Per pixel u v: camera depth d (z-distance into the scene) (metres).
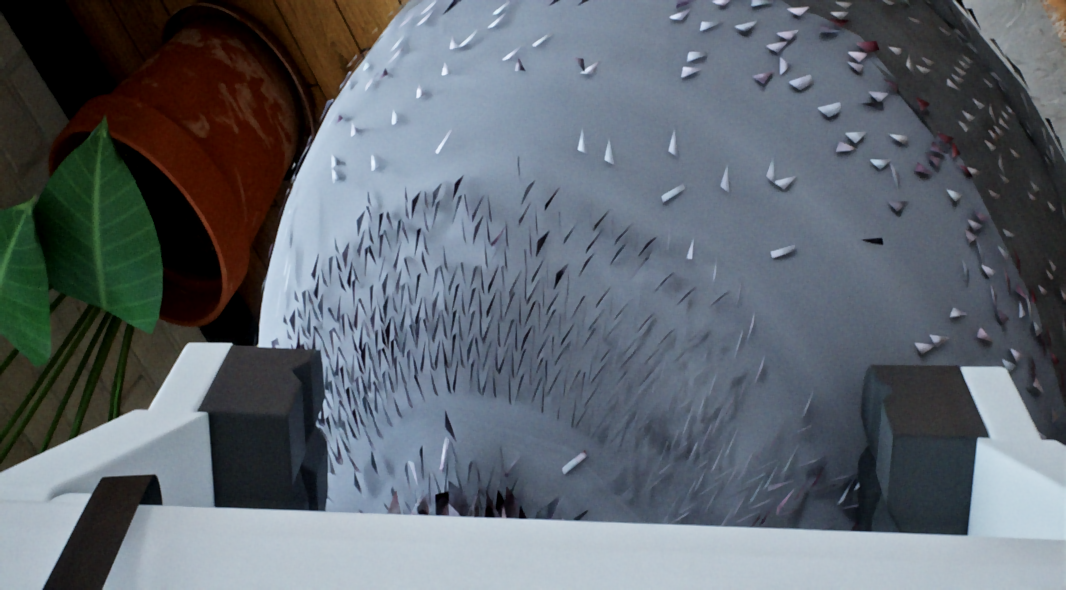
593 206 0.165
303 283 0.187
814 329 0.163
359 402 0.173
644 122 0.169
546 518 0.152
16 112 2.309
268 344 0.197
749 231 0.165
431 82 0.184
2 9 2.287
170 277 2.258
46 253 1.754
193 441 0.145
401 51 0.191
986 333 0.173
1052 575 0.104
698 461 0.158
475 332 0.164
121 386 1.966
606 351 0.160
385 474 0.170
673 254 0.163
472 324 0.165
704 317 0.161
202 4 2.186
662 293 0.161
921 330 0.167
